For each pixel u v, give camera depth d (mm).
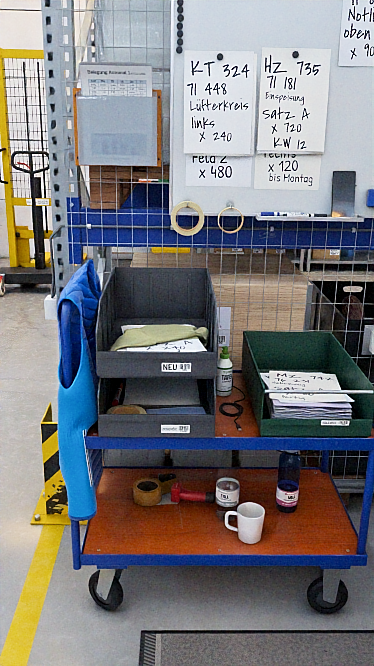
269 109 1875
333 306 2329
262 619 1852
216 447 1647
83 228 2061
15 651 1723
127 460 2353
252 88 1856
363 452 2342
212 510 1976
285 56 1838
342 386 1917
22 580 1995
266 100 1867
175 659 1698
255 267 2394
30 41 6244
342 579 2024
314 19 1808
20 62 6304
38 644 1748
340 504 2020
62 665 1681
